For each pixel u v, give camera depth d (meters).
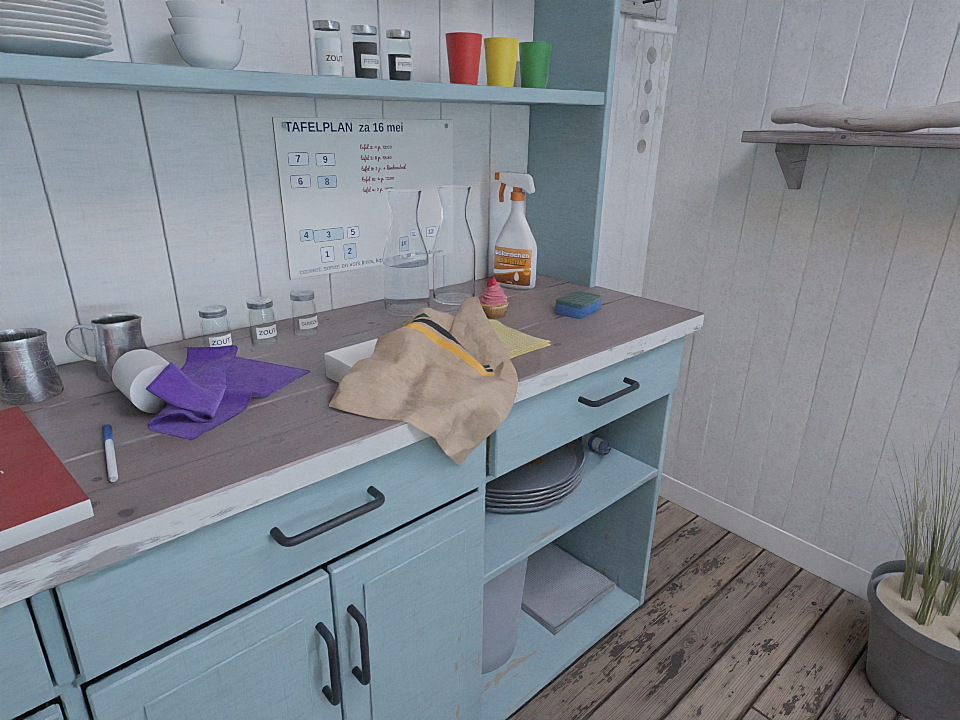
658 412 1.443
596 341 1.144
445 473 0.945
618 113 1.768
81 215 0.961
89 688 0.680
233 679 0.784
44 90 0.890
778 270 1.768
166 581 0.688
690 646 1.639
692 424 2.106
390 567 0.924
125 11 0.926
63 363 1.003
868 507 1.743
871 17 1.474
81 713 0.689
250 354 1.056
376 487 0.858
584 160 1.427
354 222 1.274
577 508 1.330
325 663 0.891
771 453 1.918
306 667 0.863
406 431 0.838
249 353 1.061
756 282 1.824
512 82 1.263
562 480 1.312
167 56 0.977
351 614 0.879
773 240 1.760
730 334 1.924
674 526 2.115
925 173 1.467
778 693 1.514
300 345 1.101
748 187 1.775
